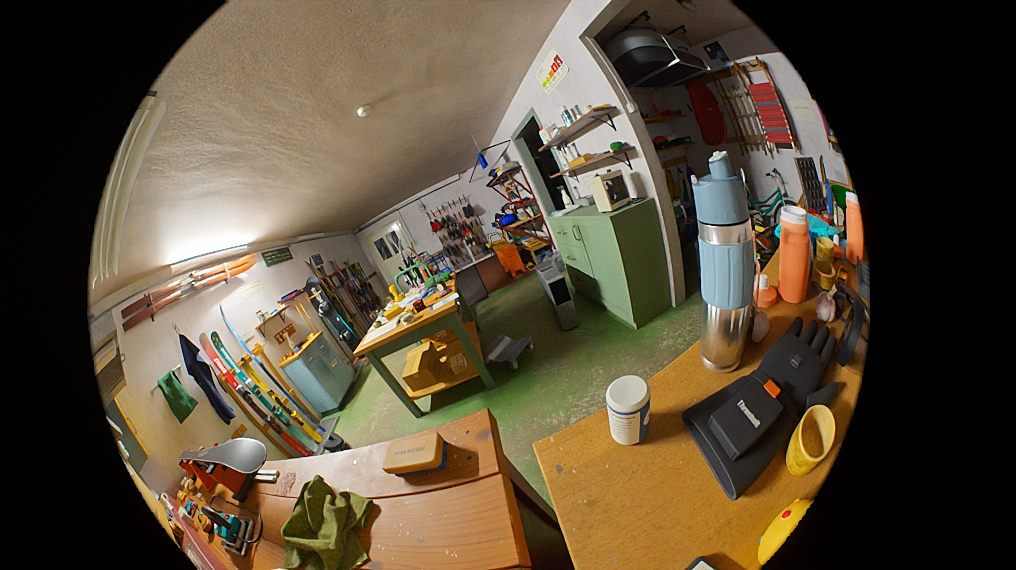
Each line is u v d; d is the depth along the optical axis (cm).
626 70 99.7
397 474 34.9
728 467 9.0
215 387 110.5
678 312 141.7
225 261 166.7
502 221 393.2
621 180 125.9
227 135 55.8
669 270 140.6
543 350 189.4
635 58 83.3
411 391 182.4
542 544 34.1
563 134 153.7
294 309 270.9
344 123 131.0
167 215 49.3
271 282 240.8
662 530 9.8
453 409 171.1
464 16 66.3
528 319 246.6
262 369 169.5
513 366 181.3
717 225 14.8
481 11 64.1
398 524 24.5
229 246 163.9
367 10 39.8
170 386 58.6
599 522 14.4
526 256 436.2
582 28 71.1
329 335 327.3
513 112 239.5
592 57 87.1
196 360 98.4
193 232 90.0
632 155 120.7
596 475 19.7
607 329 172.2
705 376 21.4
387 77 103.3
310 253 354.6
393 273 619.6
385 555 18.9
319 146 139.8
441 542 20.5
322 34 41.3
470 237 579.7
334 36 46.9
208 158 55.5
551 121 184.1
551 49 109.3
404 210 574.6
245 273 196.9
